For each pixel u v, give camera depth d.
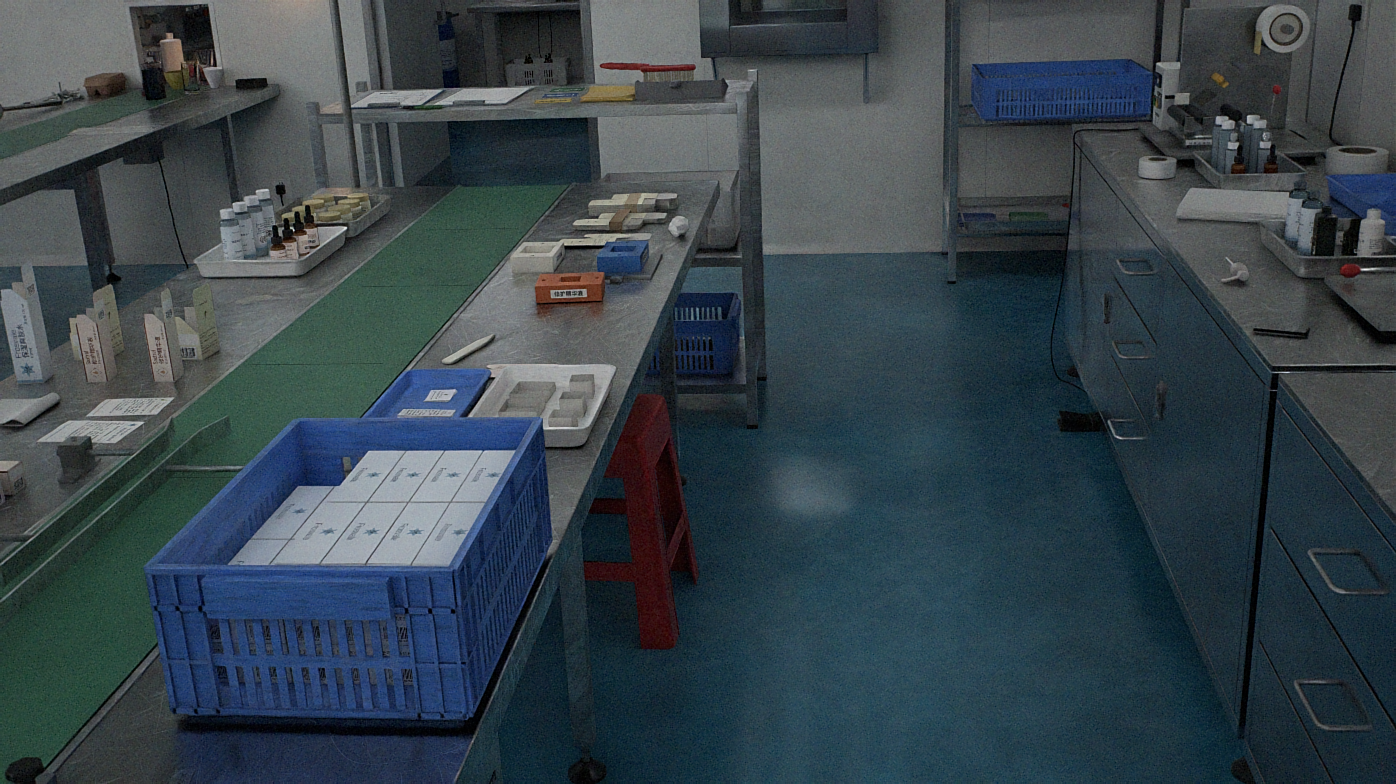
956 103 5.450
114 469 2.106
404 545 1.474
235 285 3.071
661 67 4.317
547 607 1.738
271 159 6.359
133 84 6.309
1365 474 1.884
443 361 2.508
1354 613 1.917
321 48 6.174
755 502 3.801
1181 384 2.942
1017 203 6.007
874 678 2.955
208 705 1.452
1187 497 2.894
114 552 1.839
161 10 7.810
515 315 2.771
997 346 4.932
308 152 6.332
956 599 3.256
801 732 2.782
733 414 4.422
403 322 2.751
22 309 2.460
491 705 1.473
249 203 3.243
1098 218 3.952
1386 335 2.408
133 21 6.229
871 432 4.234
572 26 10.536
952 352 4.891
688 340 4.604
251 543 1.602
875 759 2.687
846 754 2.706
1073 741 2.715
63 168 4.546
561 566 1.821
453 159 8.695
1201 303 2.778
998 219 5.785
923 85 5.974
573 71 10.644
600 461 2.098
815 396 4.542
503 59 10.572
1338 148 3.619
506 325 2.711
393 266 3.159
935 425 4.265
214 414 2.310
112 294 2.623
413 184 6.564
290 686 1.488
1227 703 2.586
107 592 1.734
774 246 6.260
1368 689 1.866
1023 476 3.887
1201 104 3.959
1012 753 2.687
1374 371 2.284
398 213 3.676
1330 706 2.018
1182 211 3.224
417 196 3.866
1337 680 1.987
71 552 1.779
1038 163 6.032
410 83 6.543
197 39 7.997
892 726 2.788
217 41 6.205
